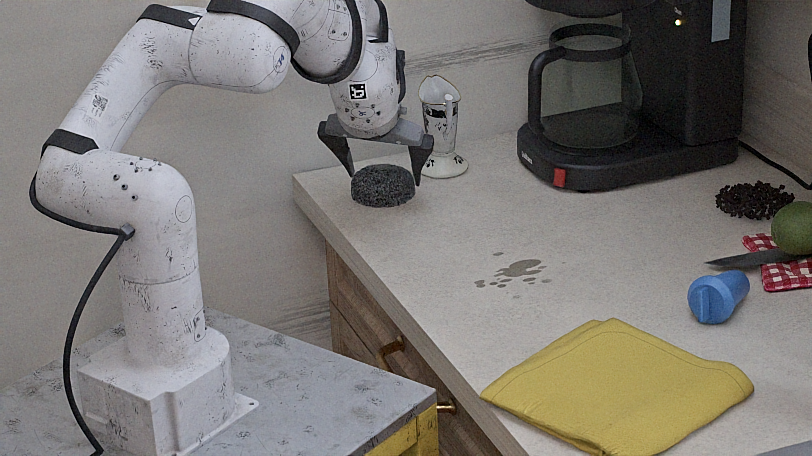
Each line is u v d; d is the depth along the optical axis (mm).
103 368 1684
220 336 1733
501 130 2353
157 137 2167
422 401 1748
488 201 2132
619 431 1594
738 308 1853
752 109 2263
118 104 1713
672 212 2079
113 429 1683
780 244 1909
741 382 1672
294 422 1718
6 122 2085
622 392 1670
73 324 1580
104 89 1705
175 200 1604
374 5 1910
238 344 1868
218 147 2204
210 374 1673
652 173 2148
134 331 1663
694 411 1635
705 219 2058
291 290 2330
